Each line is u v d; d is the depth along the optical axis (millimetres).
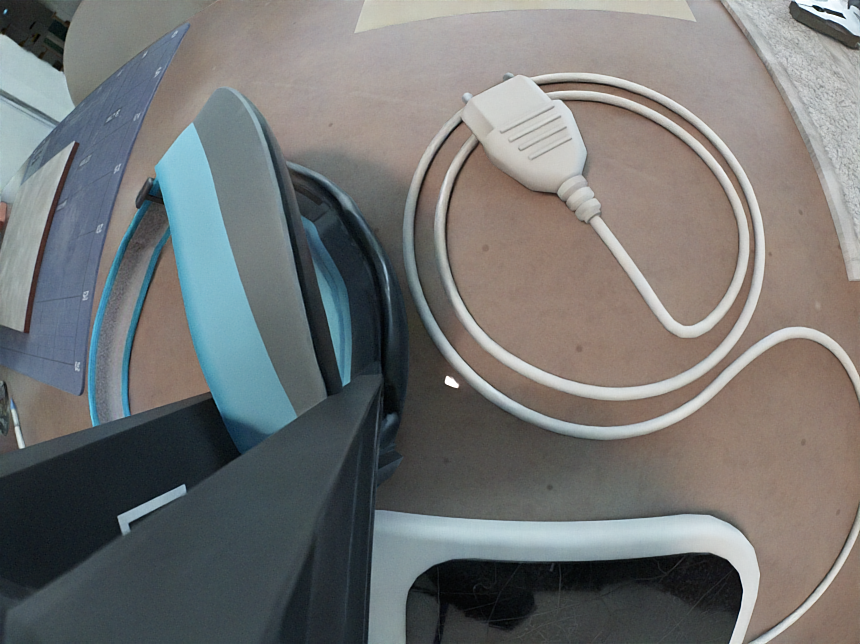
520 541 95
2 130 833
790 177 100
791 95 98
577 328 117
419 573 99
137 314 174
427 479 122
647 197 117
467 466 120
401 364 120
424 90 148
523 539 95
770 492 88
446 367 127
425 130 144
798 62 96
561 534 94
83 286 200
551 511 110
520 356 121
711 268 107
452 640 92
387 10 165
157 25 346
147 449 60
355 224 121
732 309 103
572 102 129
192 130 85
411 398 128
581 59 131
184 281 77
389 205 142
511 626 88
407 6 162
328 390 79
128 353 173
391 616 99
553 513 110
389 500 125
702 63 116
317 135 159
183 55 223
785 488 86
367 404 69
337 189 135
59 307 211
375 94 154
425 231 136
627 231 117
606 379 112
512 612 89
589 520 106
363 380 95
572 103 129
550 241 124
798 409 90
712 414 100
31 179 295
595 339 115
